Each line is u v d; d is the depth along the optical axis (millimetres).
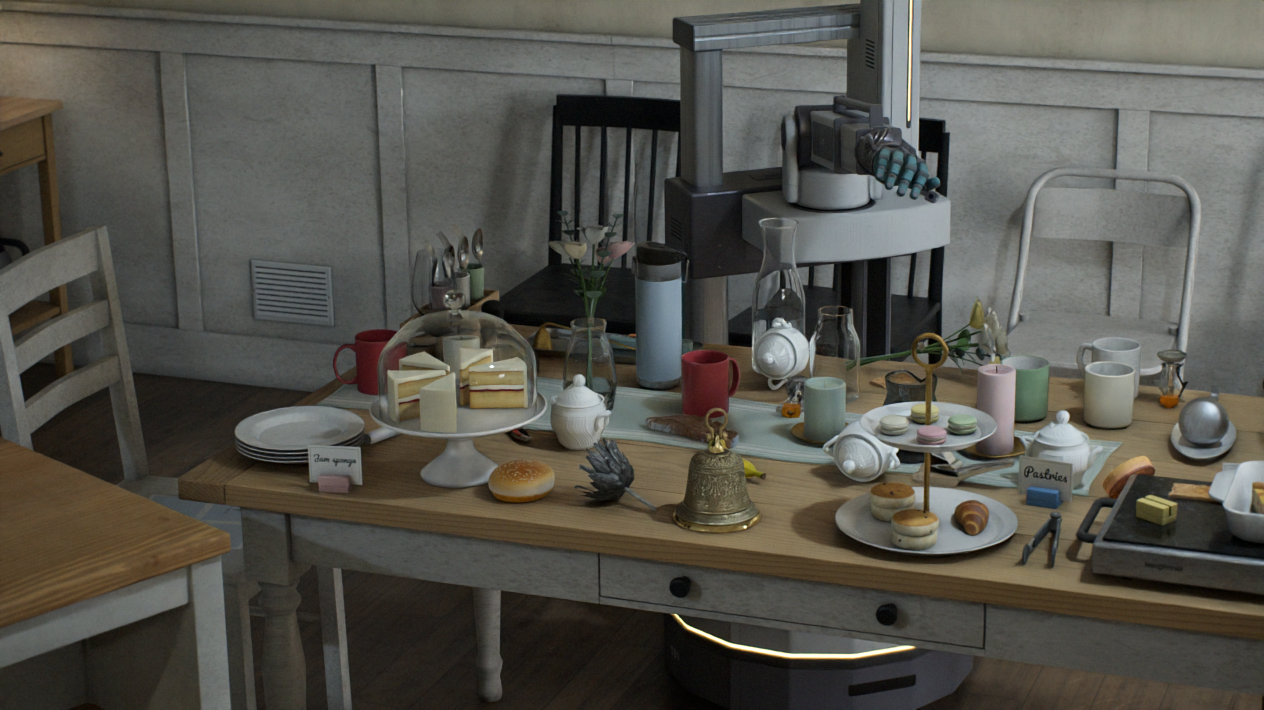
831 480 3958
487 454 4098
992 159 5978
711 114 4780
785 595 3737
